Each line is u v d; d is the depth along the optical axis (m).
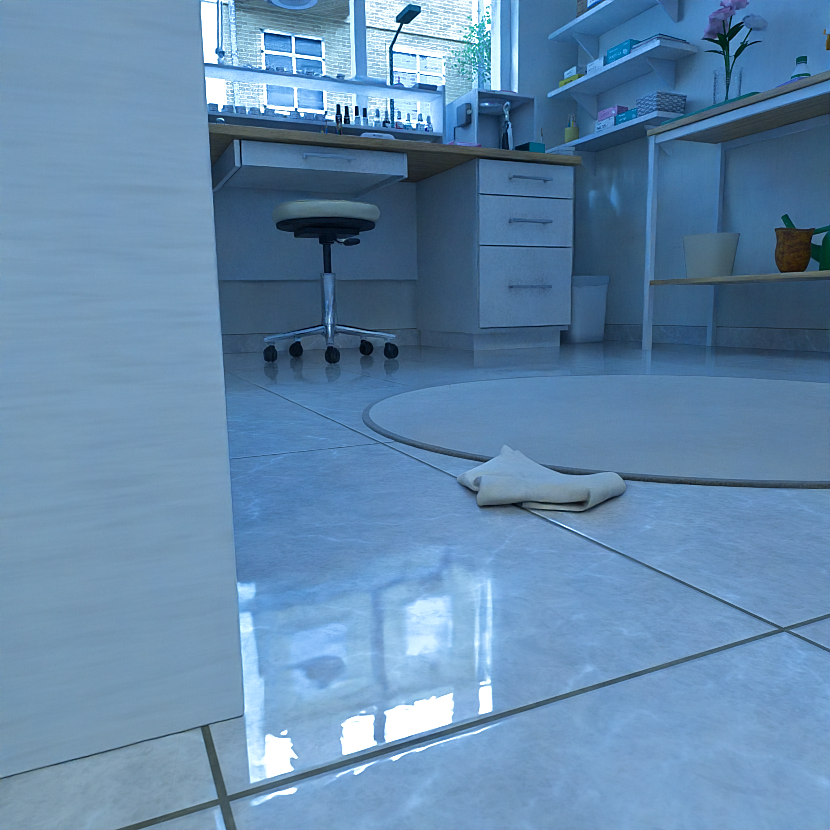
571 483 0.603
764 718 0.301
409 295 3.169
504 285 2.686
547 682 0.332
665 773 0.267
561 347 2.835
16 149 0.243
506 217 2.648
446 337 2.947
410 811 0.249
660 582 0.448
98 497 0.270
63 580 0.269
